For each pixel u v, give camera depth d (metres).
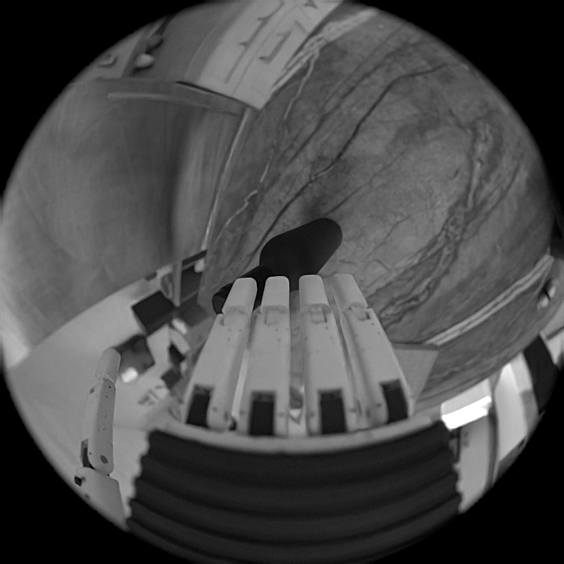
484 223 0.174
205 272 0.586
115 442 1.375
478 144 0.116
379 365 0.053
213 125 0.356
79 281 0.288
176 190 0.430
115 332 1.272
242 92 0.371
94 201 0.232
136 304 1.196
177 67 0.186
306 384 0.053
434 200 0.216
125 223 0.349
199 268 1.494
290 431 3.075
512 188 0.104
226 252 0.497
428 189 0.214
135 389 2.164
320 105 0.227
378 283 0.332
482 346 0.238
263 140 0.309
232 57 0.230
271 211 0.378
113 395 0.058
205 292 0.638
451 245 0.228
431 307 0.290
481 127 0.092
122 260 0.405
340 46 0.126
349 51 0.129
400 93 0.148
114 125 0.158
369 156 0.240
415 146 0.191
